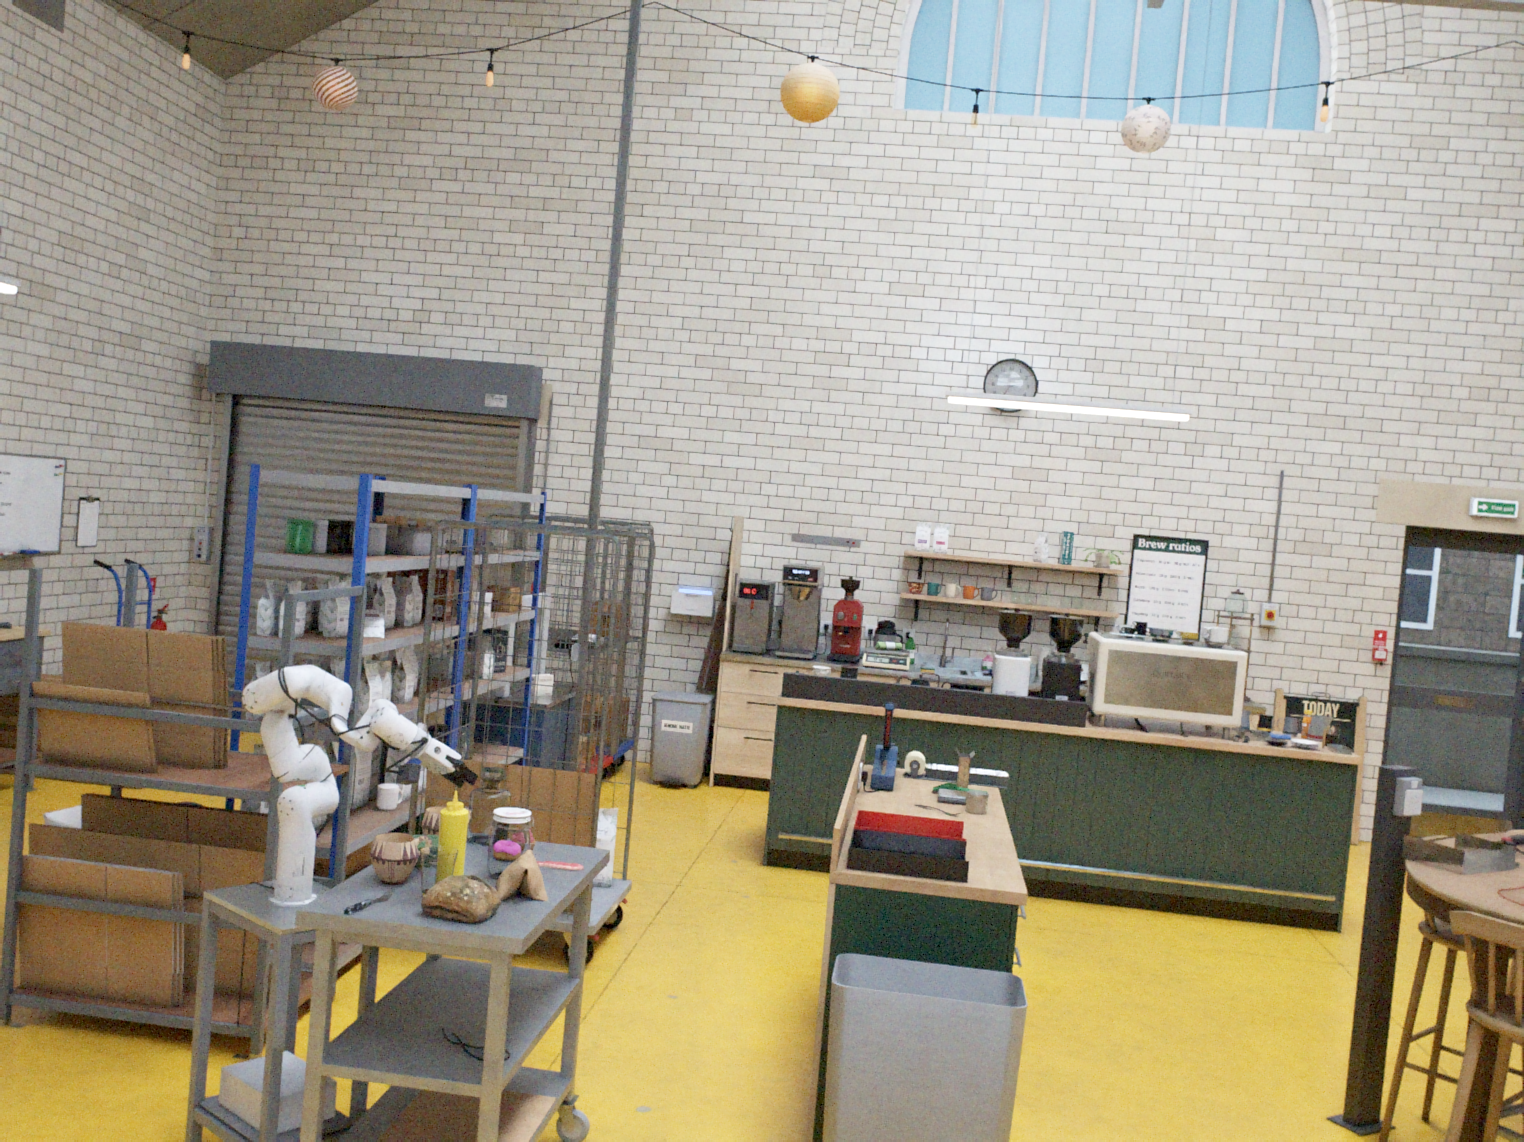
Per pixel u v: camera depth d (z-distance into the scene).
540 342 10.294
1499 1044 3.933
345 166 10.437
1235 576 9.753
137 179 9.520
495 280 10.323
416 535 5.845
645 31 10.149
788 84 7.807
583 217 10.234
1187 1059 5.220
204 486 10.626
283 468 10.522
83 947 4.614
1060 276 9.845
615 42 10.177
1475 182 9.507
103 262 9.224
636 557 9.520
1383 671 9.652
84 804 4.916
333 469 10.471
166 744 4.749
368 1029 3.554
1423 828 9.937
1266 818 7.231
